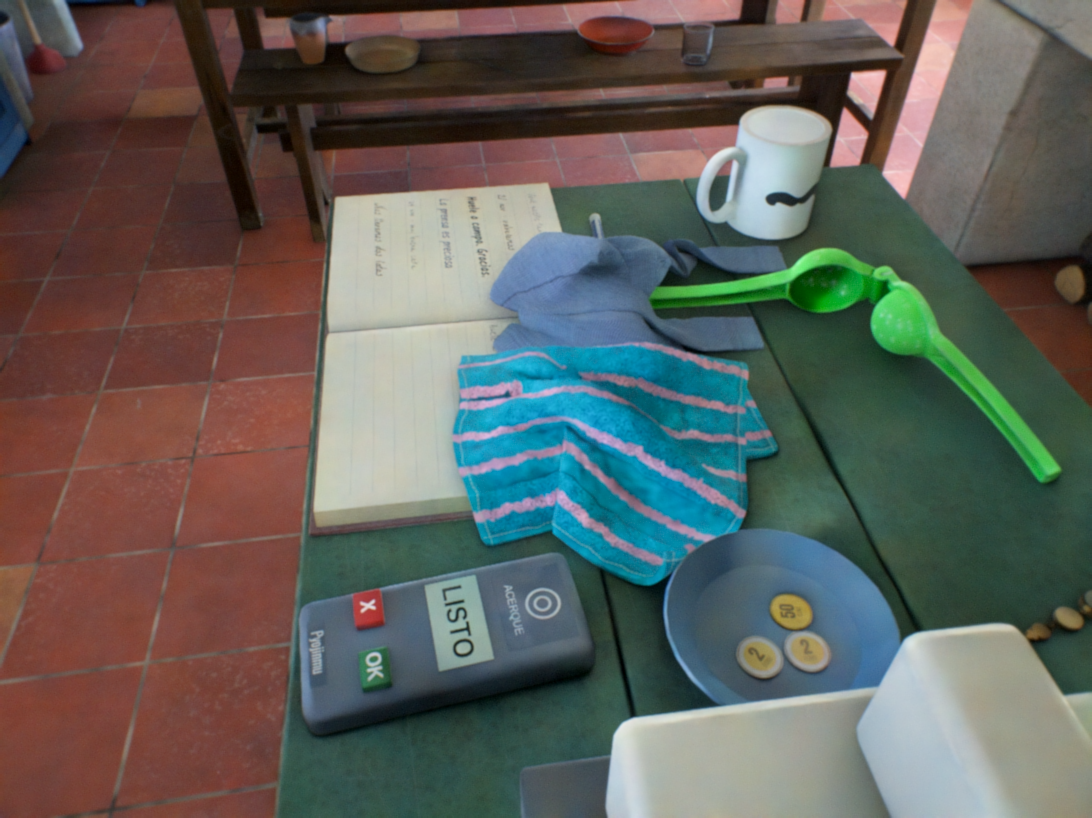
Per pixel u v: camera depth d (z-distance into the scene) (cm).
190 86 326.5
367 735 45.3
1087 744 21.1
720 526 54.9
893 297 65.2
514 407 58.6
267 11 261.5
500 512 55.1
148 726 141.6
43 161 282.6
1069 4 186.2
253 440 189.4
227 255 243.0
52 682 147.5
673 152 288.4
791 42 240.4
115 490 178.9
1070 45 187.9
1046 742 21.0
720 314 72.1
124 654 151.2
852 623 49.4
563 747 44.8
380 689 44.4
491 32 368.1
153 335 216.5
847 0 394.1
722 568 51.9
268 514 174.0
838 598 50.6
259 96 216.3
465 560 53.5
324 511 54.6
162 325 219.5
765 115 78.5
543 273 68.8
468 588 48.8
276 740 139.6
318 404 64.0
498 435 58.2
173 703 144.4
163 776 135.6
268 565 164.8
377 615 47.1
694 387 62.4
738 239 80.6
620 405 56.5
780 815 25.5
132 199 265.4
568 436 57.1
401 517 55.7
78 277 234.9
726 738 27.2
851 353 68.3
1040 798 20.1
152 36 362.5
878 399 64.3
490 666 45.4
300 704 46.6
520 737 45.2
